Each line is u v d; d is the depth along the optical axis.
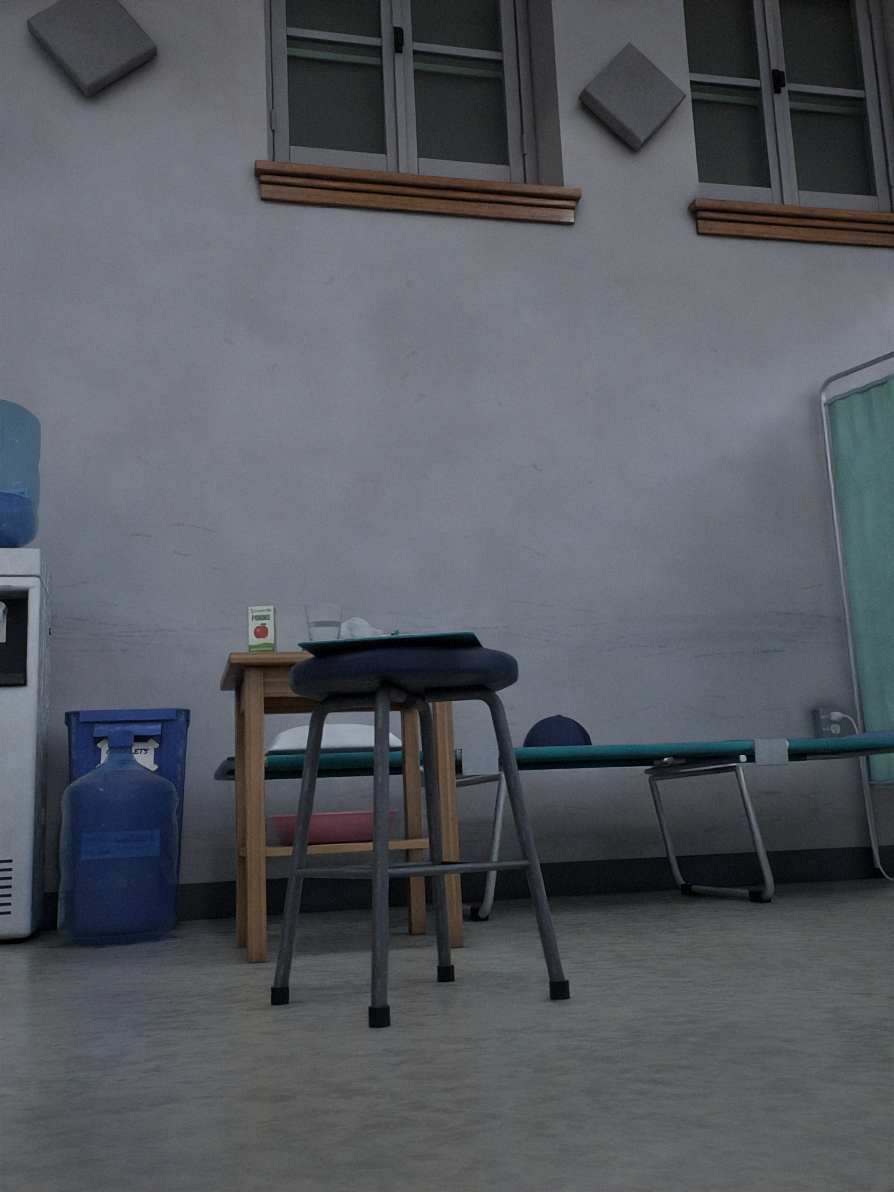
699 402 4.010
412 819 2.540
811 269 4.225
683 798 3.707
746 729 3.805
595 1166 0.778
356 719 3.518
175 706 3.404
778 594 3.931
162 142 3.748
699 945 2.050
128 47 3.711
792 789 3.799
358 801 3.470
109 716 3.012
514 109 4.391
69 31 3.676
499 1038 1.249
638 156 4.152
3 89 3.662
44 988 1.896
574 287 3.988
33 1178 0.819
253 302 3.710
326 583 3.581
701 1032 1.234
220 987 1.785
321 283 3.777
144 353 3.595
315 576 3.577
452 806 2.236
